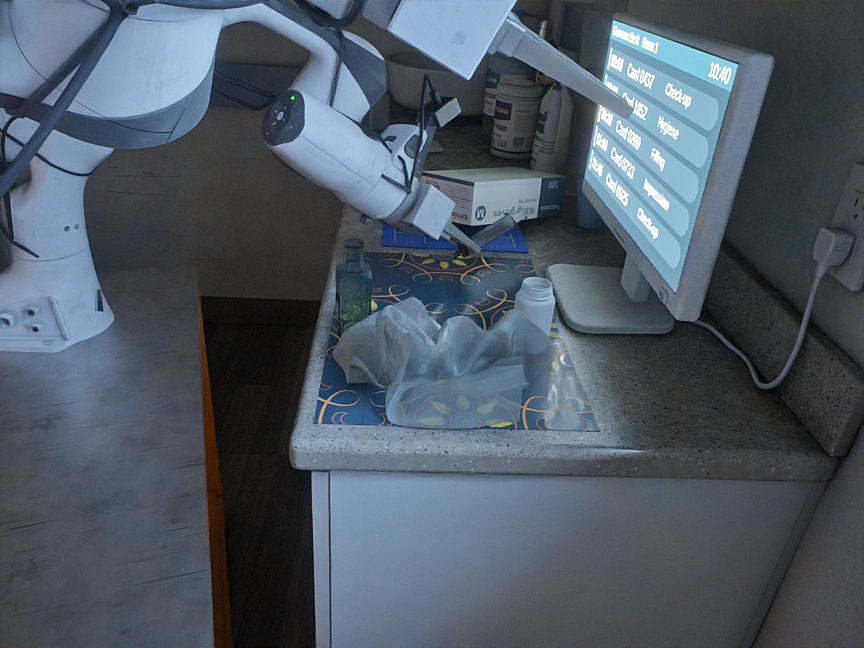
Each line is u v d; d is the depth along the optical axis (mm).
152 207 2396
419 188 874
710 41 677
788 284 799
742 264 881
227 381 2274
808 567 742
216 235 2457
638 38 866
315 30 784
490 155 1607
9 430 888
